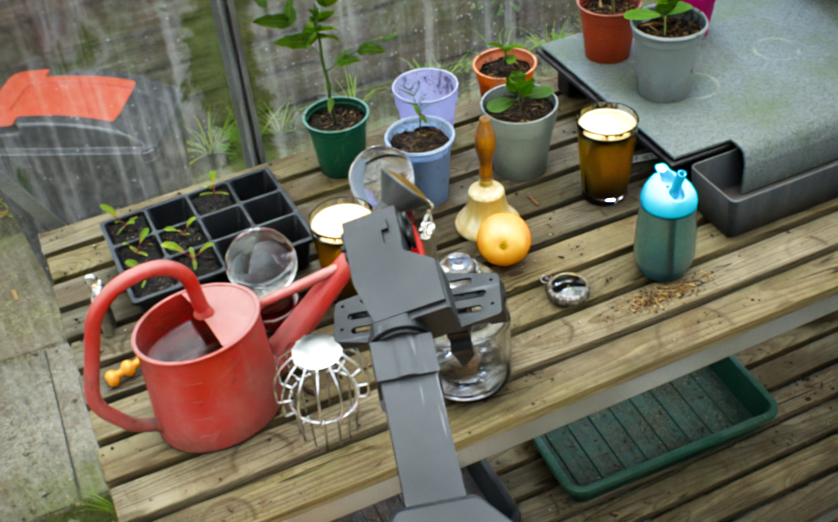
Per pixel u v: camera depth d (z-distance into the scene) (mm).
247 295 1059
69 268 1329
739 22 1530
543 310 1198
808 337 1805
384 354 740
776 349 1790
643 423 1689
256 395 1063
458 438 1064
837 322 1826
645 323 1178
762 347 1796
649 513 1559
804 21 1518
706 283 1209
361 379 1139
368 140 1497
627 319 1175
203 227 1287
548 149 1379
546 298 1213
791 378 1739
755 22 1526
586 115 1308
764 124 1323
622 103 1387
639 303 1193
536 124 1319
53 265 1337
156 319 1063
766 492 1566
